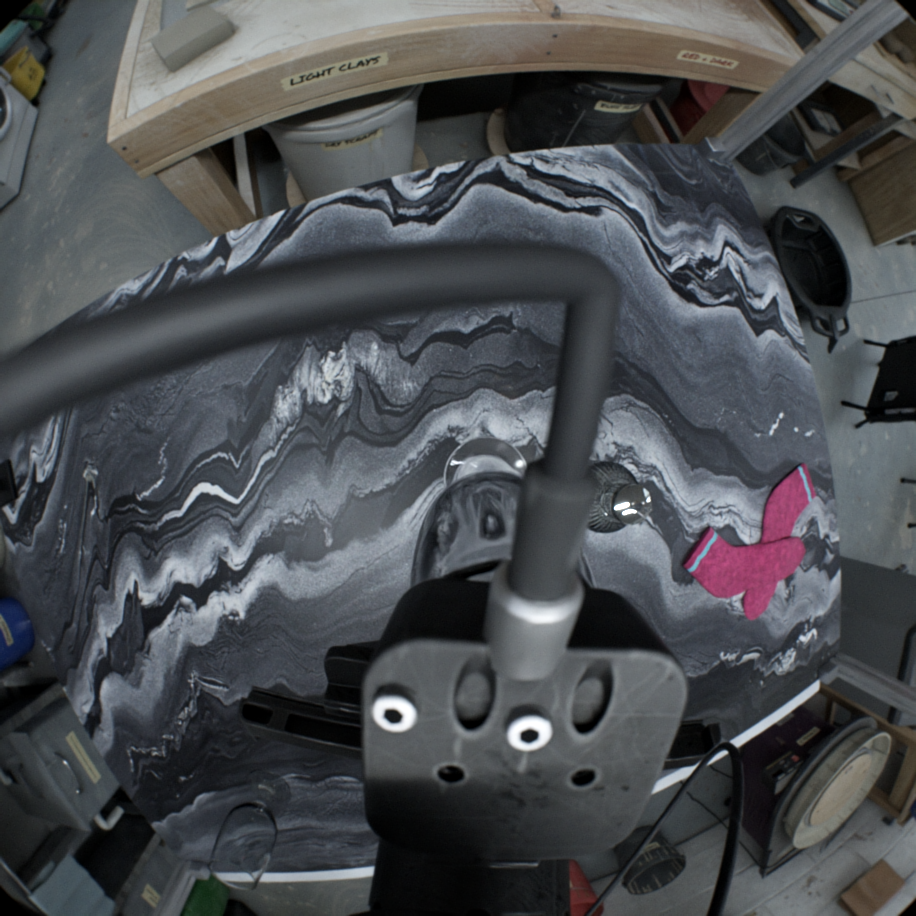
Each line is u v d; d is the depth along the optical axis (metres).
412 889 0.072
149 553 0.443
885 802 0.816
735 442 0.507
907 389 1.064
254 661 0.458
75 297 1.071
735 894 0.926
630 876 1.101
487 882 0.072
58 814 0.679
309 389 0.457
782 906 0.735
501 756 0.054
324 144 0.691
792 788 0.884
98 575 0.435
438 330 0.468
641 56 0.487
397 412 0.467
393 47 0.412
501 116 1.089
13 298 1.029
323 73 0.424
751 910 0.804
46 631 0.424
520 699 0.053
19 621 0.882
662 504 0.499
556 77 0.696
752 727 0.535
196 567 0.449
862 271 1.363
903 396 1.074
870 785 0.844
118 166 1.061
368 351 0.462
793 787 0.884
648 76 0.679
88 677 0.433
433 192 0.463
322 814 0.470
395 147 0.803
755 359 0.508
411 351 0.466
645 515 0.341
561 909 0.070
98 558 0.434
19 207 1.002
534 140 0.964
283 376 0.454
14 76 0.654
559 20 0.406
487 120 1.189
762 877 0.904
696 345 0.498
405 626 0.059
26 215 1.012
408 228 0.462
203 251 0.438
